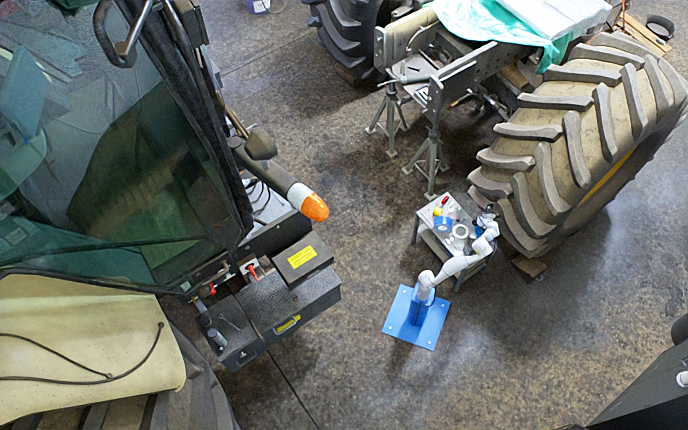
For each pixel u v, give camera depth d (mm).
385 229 4409
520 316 4002
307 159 4781
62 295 1927
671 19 5750
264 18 5772
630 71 2984
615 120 2947
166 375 2110
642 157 3844
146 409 2157
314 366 3844
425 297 3465
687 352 3114
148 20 1370
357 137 4895
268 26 5701
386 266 4240
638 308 3999
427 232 4142
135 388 1968
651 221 4393
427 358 3858
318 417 3657
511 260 4203
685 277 4118
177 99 1583
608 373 3750
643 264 4190
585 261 4220
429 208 3916
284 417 3659
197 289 2455
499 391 3718
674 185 4577
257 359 3876
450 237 3790
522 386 3730
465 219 3868
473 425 3603
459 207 3930
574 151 2967
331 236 4385
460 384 3754
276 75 5317
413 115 5017
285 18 5762
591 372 3760
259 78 5302
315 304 3328
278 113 5061
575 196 3139
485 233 3241
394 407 3683
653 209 4453
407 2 4452
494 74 4017
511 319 3992
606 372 3755
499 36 3600
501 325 3970
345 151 4817
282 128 4967
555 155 3089
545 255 4257
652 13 5633
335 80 5264
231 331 3140
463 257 3176
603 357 3814
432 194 4536
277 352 3901
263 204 2937
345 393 3741
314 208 1768
